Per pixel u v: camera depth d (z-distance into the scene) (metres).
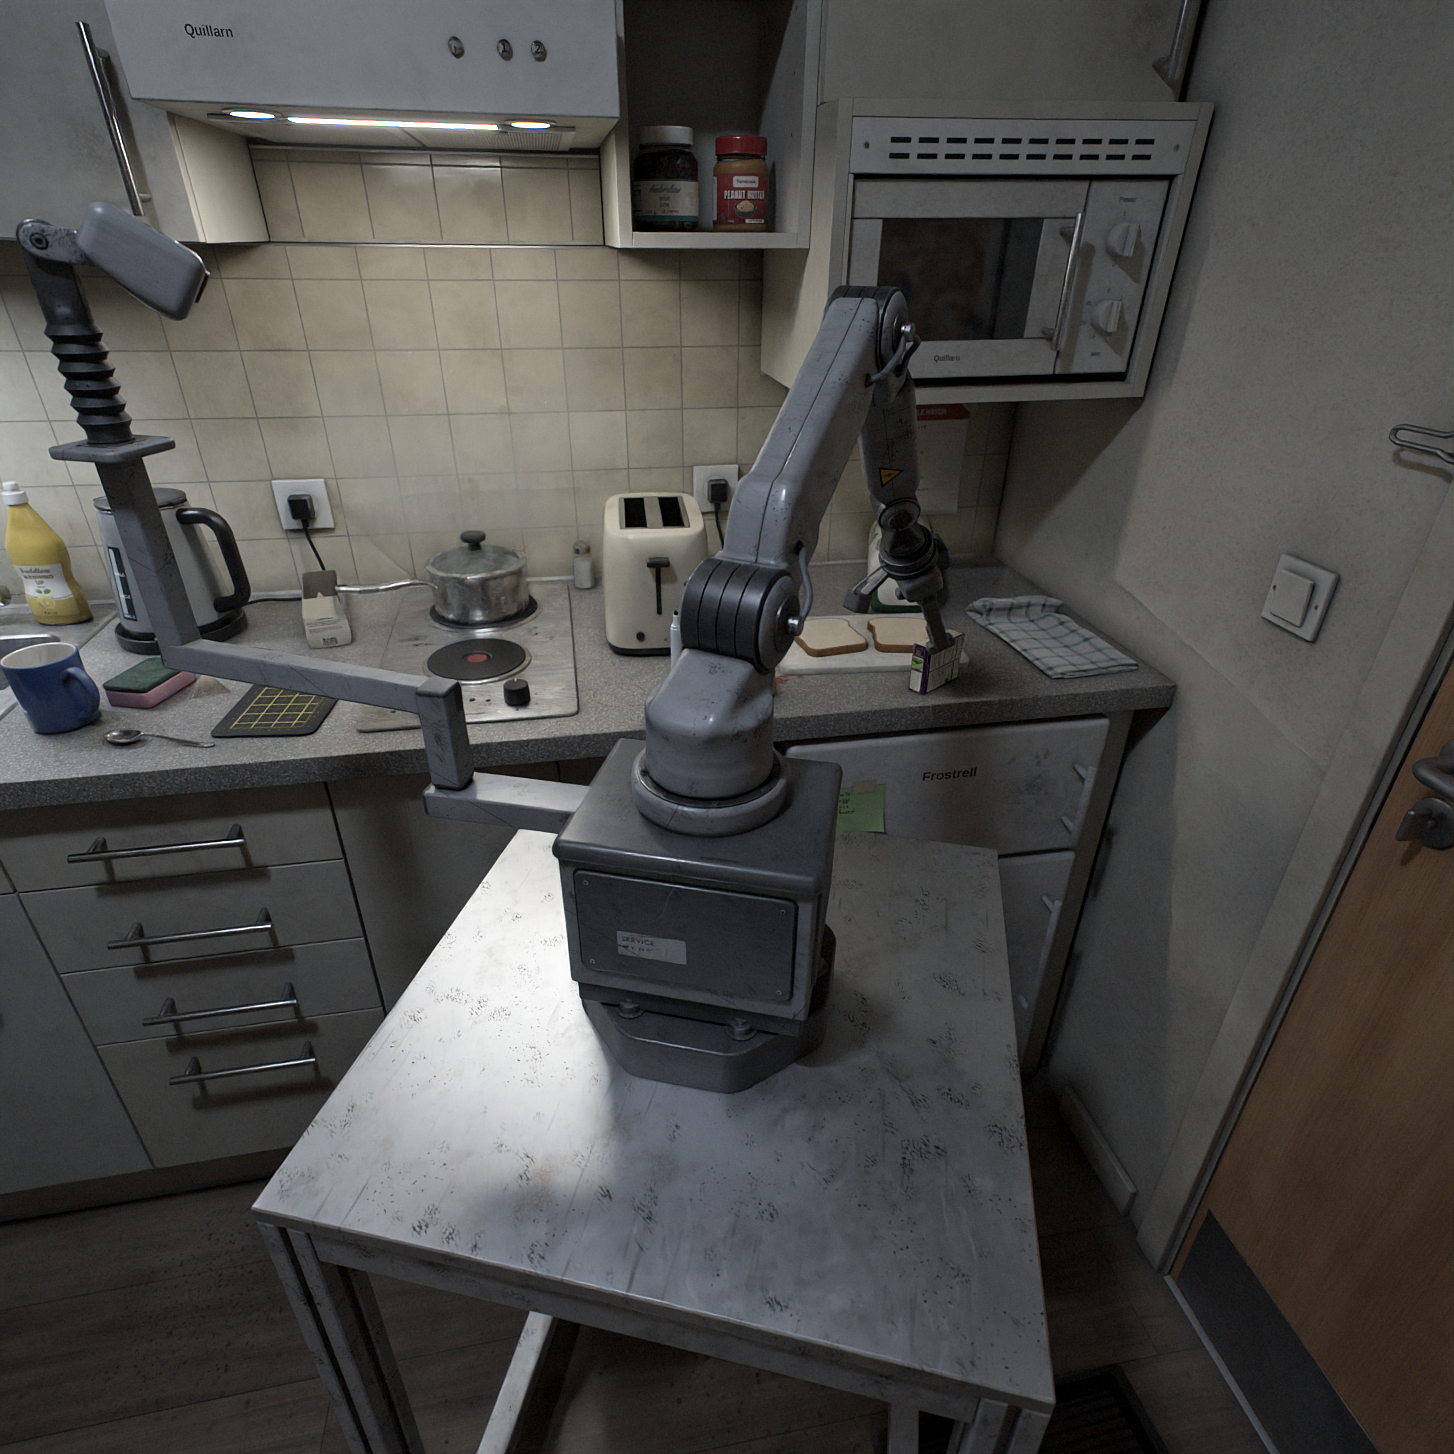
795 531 0.663
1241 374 1.113
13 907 1.151
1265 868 1.141
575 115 0.972
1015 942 1.485
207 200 1.089
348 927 1.261
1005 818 1.342
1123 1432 1.245
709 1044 0.692
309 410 1.436
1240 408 1.119
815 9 1.070
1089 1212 1.522
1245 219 1.091
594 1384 1.294
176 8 0.877
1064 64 1.127
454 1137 0.672
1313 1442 1.160
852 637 1.355
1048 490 1.565
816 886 0.608
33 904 1.154
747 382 1.535
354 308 1.378
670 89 1.305
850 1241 0.604
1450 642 0.881
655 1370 1.310
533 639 1.388
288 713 1.176
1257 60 1.059
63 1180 1.402
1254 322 1.088
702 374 1.515
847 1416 1.262
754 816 0.648
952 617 1.490
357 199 1.311
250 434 1.439
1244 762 1.160
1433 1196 0.957
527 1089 0.709
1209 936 1.255
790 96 1.163
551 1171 0.648
